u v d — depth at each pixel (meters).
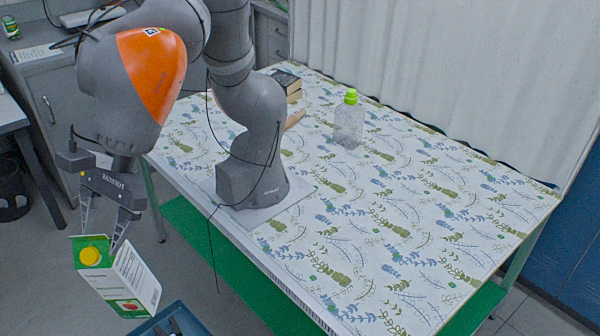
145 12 0.779
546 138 1.582
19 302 2.119
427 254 1.386
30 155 2.158
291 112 2.030
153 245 2.409
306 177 1.669
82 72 0.664
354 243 1.416
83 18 2.361
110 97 0.668
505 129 1.684
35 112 2.196
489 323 2.071
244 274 1.983
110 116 0.679
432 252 1.393
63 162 0.654
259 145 1.387
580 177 1.750
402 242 1.423
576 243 1.875
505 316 2.102
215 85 1.264
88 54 0.660
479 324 1.809
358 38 2.064
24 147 2.120
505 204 1.571
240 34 1.080
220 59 1.129
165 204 2.327
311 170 1.702
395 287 1.287
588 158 1.697
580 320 2.072
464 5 1.625
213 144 1.825
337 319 1.206
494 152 1.755
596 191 1.724
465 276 1.322
